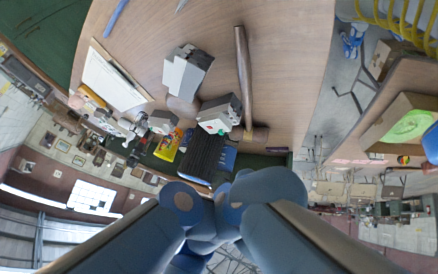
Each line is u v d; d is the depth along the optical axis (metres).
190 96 0.216
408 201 2.162
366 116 0.288
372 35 0.394
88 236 3.551
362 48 0.387
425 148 0.077
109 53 0.206
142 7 0.119
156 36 0.162
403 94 0.156
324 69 0.135
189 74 0.171
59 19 0.362
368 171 1.035
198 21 0.133
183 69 0.165
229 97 0.232
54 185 3.018
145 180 7.164
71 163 3.763
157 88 0.286
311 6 0.080
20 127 1.444
